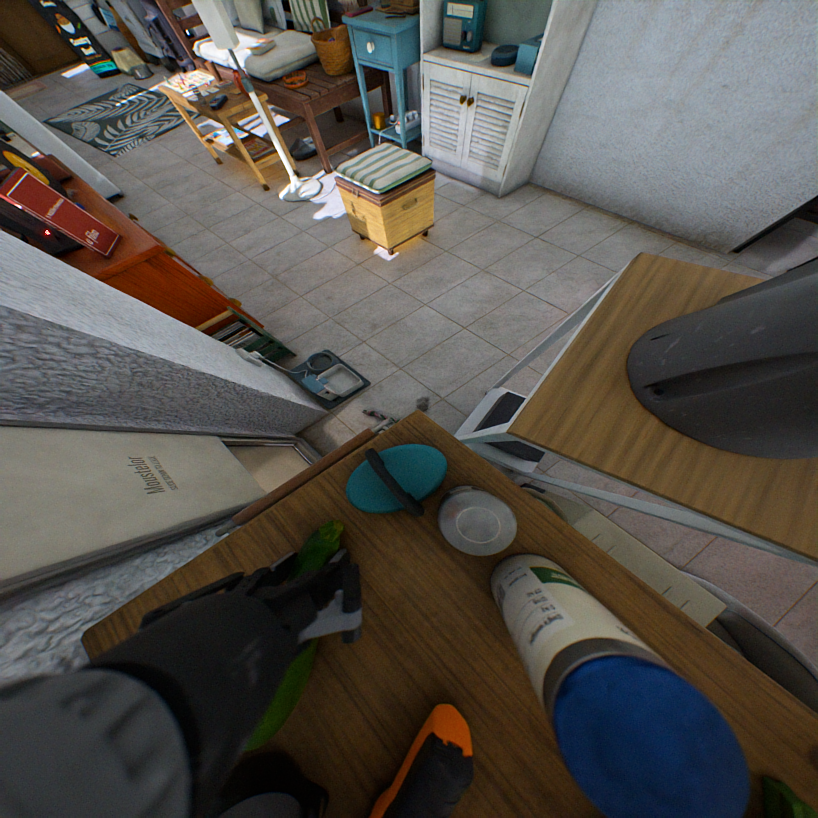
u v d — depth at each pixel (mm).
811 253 1210
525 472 844
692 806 88
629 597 199
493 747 177
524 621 147
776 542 200
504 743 177
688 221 1247
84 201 832
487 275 1334
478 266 1361
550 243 1376
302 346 1279
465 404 1097
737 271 1210
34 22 2693
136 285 783
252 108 1415
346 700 193
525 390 1095
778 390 166
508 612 164
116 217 784
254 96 1258
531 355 622
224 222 1685
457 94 1253
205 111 1396
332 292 1387
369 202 1149
